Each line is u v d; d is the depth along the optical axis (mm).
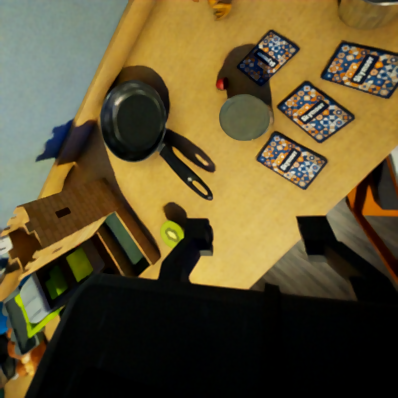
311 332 80
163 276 126
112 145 586
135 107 576
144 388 86
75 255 543
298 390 70
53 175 666
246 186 430
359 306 81
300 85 385
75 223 473
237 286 436
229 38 453
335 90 359
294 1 392
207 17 479
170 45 528
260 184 417
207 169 473
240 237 435
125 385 89
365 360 70
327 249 110
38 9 393
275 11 408
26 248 470
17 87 450
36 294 462
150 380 85
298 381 72
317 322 81
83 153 690
